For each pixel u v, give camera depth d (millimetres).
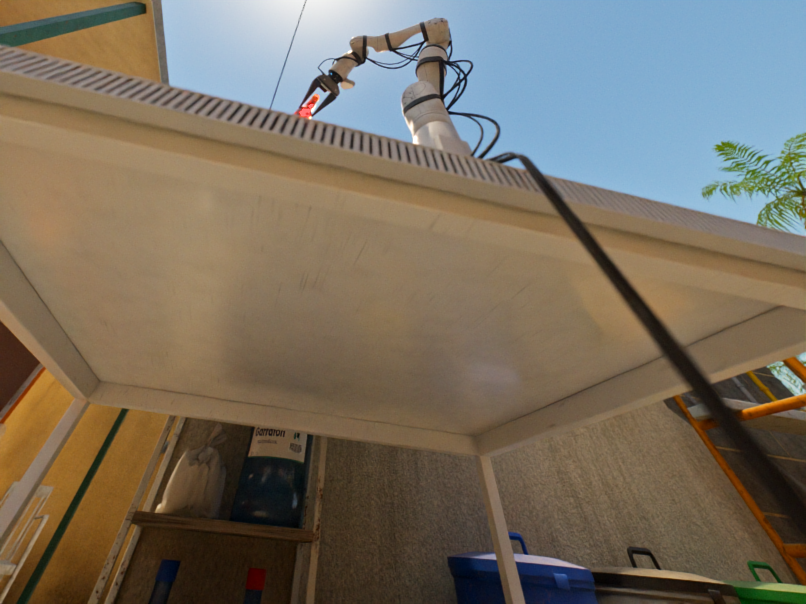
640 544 1141
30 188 380
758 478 120
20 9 2059
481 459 894
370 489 1087
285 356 651
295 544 948
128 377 802
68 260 475
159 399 834
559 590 757
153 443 4114
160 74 2292
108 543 3411
